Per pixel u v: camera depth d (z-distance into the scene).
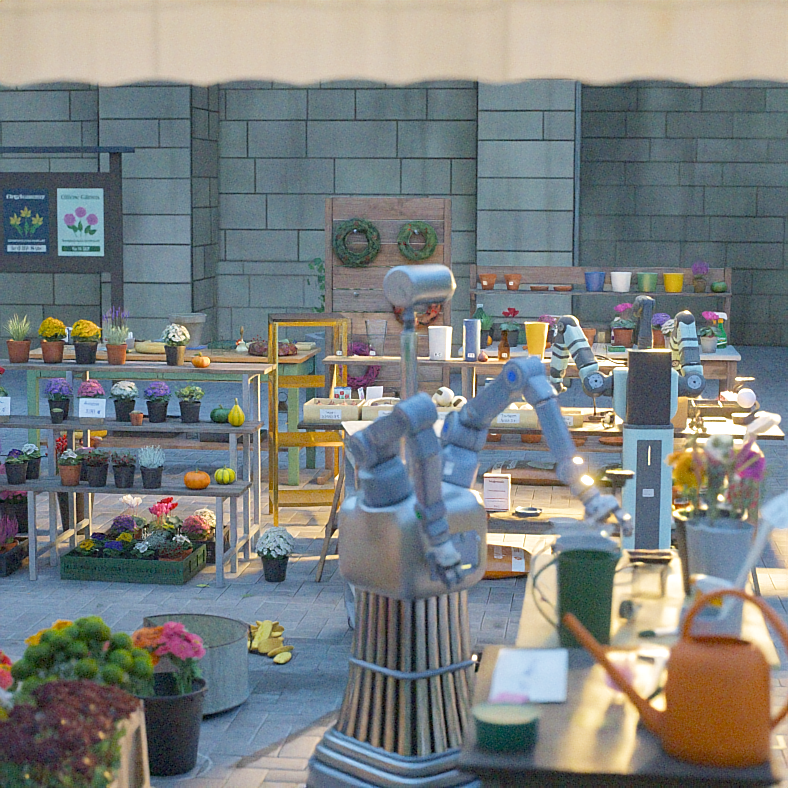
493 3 2.790
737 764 2.933
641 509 6.934
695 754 2.949
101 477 7.608
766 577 7.814
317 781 4.835
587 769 2.926
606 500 4.472
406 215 10.269
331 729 4.872
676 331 7.215
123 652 4.667
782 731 5.571
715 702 2.925
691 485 4.090
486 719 3.020
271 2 2.836
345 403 7.717
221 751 5.352
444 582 4.566
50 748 3.969
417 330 10.350
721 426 7.495
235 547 7.844
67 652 4.596
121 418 7.984
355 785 4.702
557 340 7.226
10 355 8.298
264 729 5.580
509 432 7.403
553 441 4.523
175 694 5.309
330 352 10.427
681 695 2.958
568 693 3.371
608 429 7.400
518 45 2.795
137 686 4.804
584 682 3.447
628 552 4.873
